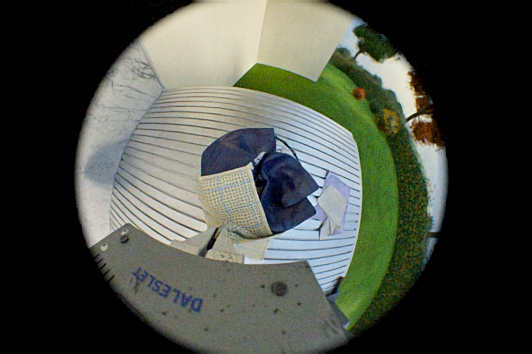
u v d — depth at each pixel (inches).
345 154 15.22
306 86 68.12
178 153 10.77
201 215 9.77
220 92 14.18
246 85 55.18
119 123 5.64
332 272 9.98
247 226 6.62
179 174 10.69
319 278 9.57
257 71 63.51
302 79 71.81
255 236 6.63
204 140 11.70
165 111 11.87
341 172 14.02
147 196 8.68
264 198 7.59
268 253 9.89
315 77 70.23
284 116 14.75
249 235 5.76
